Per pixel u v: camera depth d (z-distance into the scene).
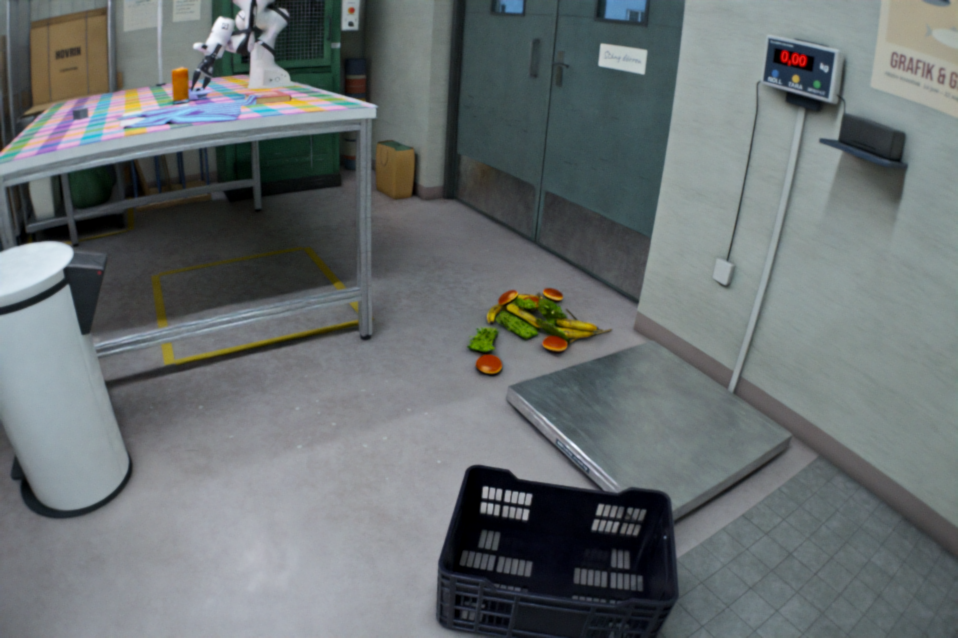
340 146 4.721
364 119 1.895
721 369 2.135
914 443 1.447
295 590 1.265
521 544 1.432
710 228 2.051
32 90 2.970
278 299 2.573
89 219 3.497
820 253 1.669
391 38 3.957
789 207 1.735
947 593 1.180
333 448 1.734
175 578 1.236
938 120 1.192
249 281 2.723
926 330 1.373
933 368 1.366
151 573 1.234
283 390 1.975
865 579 1.287
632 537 1.419
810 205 1.662
